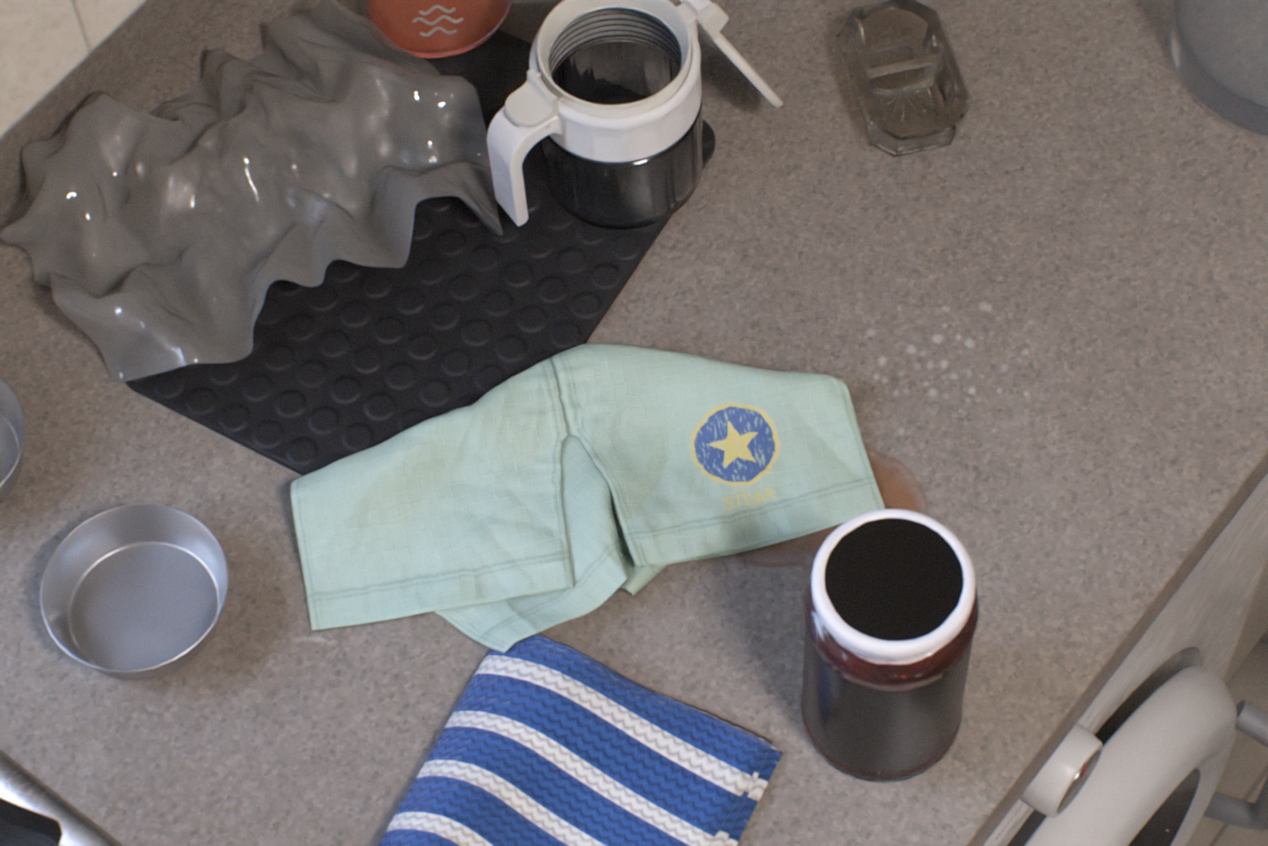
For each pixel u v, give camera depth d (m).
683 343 1.405
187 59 1.505
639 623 1.328
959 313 1.407
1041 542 1.341
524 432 1.361
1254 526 1.621
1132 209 1.434
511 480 1.357
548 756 1.275
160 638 1.331
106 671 1.300
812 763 1.289
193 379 1.400
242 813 1.288
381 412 1.386
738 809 1.274
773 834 1.273
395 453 1.348
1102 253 1.422
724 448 1.367
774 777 1.287
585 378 1.371
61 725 1.313
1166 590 1.340
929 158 1.455
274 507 1.367
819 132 1.466
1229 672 2.098
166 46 1.504
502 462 1.359
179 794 1.294
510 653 1.305
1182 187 1.440
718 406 1.373
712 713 1.300
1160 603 1.347
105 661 1.326
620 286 1.418
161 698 1.318
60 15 0.868
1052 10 1.500
